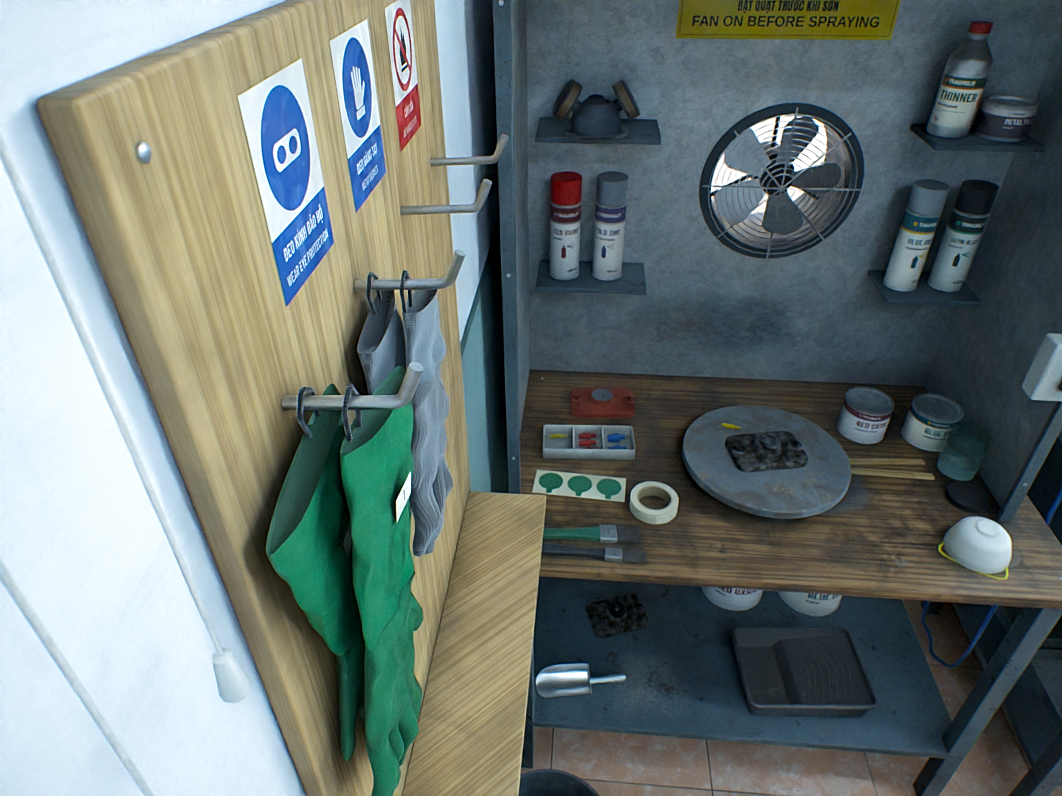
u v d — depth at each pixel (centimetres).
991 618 195.1
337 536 41.6
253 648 39.7
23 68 22.8
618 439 158.9
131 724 29.9
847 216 153.8
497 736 76.9
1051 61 133.4
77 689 20.6
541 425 165.8
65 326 25.1
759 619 190.6
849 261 160.1
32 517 24.0
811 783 177.4
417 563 74.8
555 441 160.4
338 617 43.8
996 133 131.9
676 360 179.2
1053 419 125.5
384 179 56.7
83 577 26.6
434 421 55.7
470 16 101.5
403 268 63.8
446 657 84.7
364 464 38.6
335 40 44.7
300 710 43.9
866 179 149.3
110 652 28.3
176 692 33.2
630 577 130.9
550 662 180.6
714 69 139.5
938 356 171.0
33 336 23.7
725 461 147.8
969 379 156.8
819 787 176.6
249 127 34.0
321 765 48.1
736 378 180.7
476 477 127.9
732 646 184.0
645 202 156.2
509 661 84.2
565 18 136.6
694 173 151.6
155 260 27.2
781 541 136.5
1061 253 128.2
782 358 176.2
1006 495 141.4
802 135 149.8
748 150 152.4
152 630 31.1
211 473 32.1
